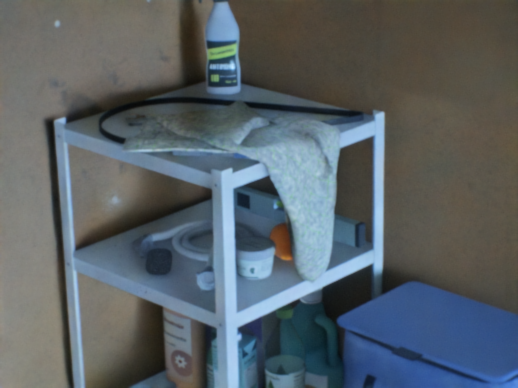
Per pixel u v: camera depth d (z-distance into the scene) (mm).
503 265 2732
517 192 2662
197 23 3055
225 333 2601
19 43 2720
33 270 2877
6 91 2724
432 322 2644
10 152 2765
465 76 2672
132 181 3022
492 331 2604
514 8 2556
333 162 2667
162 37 2989
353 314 2683
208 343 3159
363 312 2690
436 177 2787
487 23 2605
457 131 2720
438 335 2593
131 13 2911
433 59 2713
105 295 3041
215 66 2946
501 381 2439
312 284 2754
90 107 2887
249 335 2913
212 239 2942
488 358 2505
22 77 2744
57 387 3000
